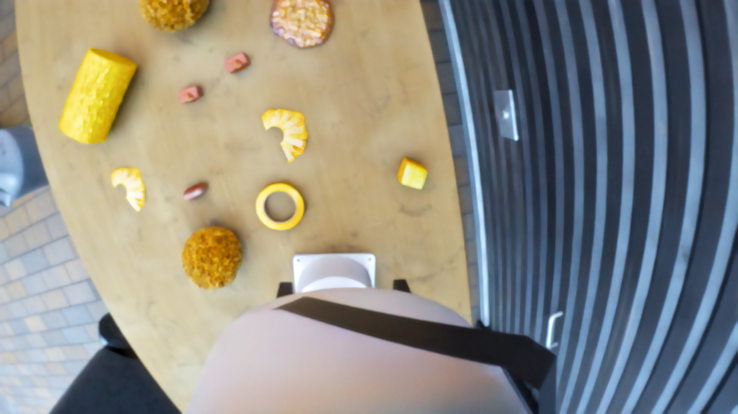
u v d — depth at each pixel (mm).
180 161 448
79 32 337
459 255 559
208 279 435
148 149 433
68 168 417
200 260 426
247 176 470
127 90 393
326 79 433
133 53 373
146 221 474
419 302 75
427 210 522
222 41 392
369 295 73
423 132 475
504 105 852
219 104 426
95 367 956
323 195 495
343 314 59
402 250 543
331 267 489
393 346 57
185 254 432
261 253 518
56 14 311
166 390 616
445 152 490
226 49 397
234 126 441
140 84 394
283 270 533
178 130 430
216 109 428
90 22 335
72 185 429
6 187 503
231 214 489
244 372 53
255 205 488
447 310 78
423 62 436
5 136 470
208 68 404
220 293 537
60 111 379
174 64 393
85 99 318
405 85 447
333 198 498
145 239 485
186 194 447
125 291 515
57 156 406
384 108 457
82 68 303
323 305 65
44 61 338
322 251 528
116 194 450
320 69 426
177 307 538
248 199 483
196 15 344
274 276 536
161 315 541
